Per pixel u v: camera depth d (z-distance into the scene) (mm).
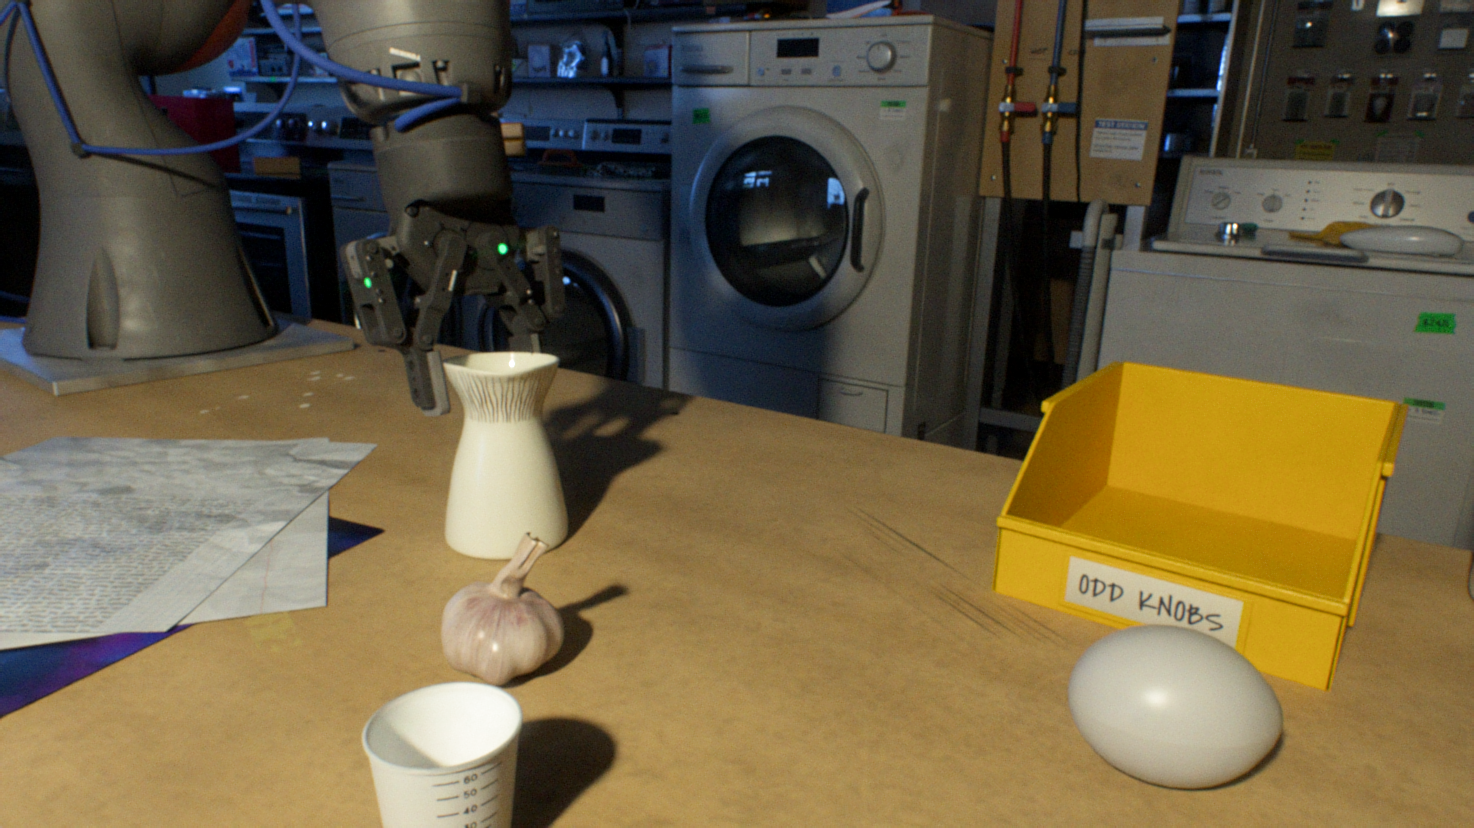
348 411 878
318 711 430
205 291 1018
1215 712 367
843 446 824
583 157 5692
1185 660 377
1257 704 372
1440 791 401
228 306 1038
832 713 440
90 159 951
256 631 494
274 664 466
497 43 558
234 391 931
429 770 305
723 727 427
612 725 426
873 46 2111
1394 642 523
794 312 2331
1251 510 678
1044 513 614
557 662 475
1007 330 2858
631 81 5738
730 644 497
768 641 501
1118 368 697
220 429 815
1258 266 1816
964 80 2253
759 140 2299
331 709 431
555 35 6530
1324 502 650
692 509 675
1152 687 375
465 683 354
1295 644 476
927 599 553
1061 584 537
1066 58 2265
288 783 383
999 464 791
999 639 511
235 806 369
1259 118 4425
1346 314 1761
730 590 556
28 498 649
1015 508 565
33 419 826
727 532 637
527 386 566
